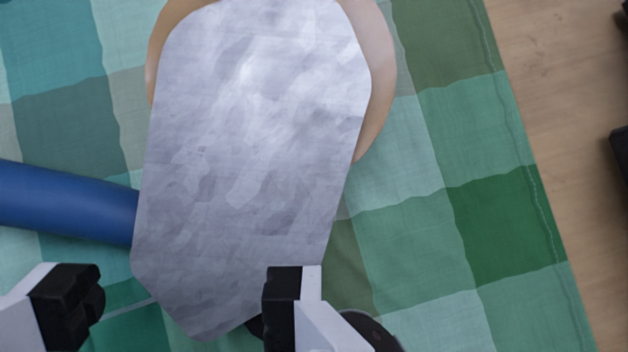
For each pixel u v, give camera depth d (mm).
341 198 248
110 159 249
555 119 256
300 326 103
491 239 247
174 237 186
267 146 187
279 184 186
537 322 242
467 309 242
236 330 240
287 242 186
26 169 208
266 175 186
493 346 240
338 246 245
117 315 239
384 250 246
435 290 243
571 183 252
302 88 187
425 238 247
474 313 242
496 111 255
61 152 249
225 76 187
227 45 187
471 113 255
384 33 193
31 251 242
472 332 241
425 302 243
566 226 249
